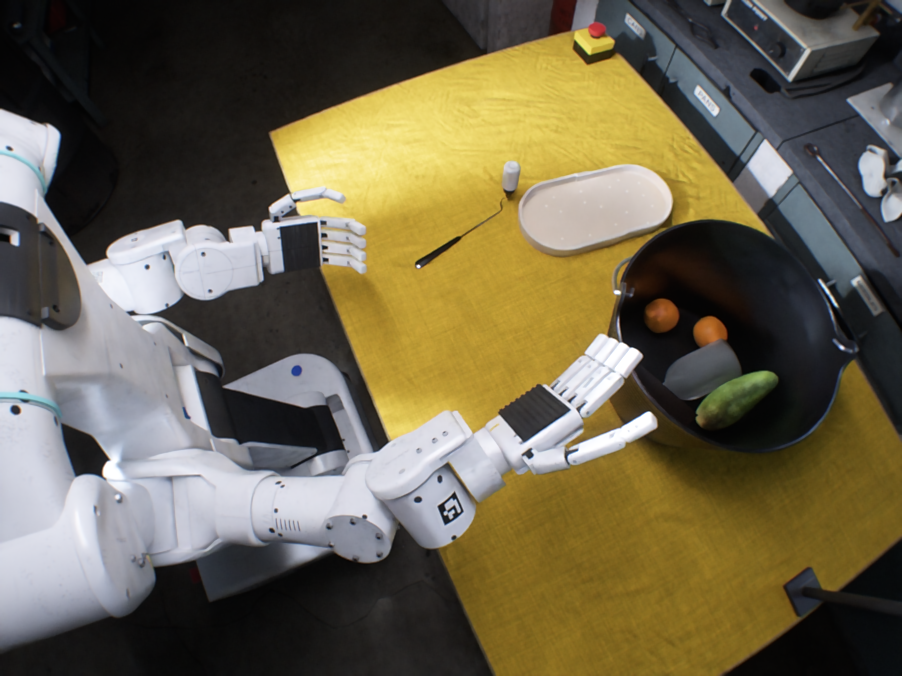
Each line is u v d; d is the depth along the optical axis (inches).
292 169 38.99
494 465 18.68
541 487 29.62
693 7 41.42
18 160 14.01
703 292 30.85
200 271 24.00
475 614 27.17
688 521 28.40
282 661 52.63
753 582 26.79
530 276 34.65
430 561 56.42
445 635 53.35
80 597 10.39
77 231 75.60
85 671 51.73
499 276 34.74
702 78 41.51
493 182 37.64
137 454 21.40
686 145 38.52
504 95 40.97
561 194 36.46
